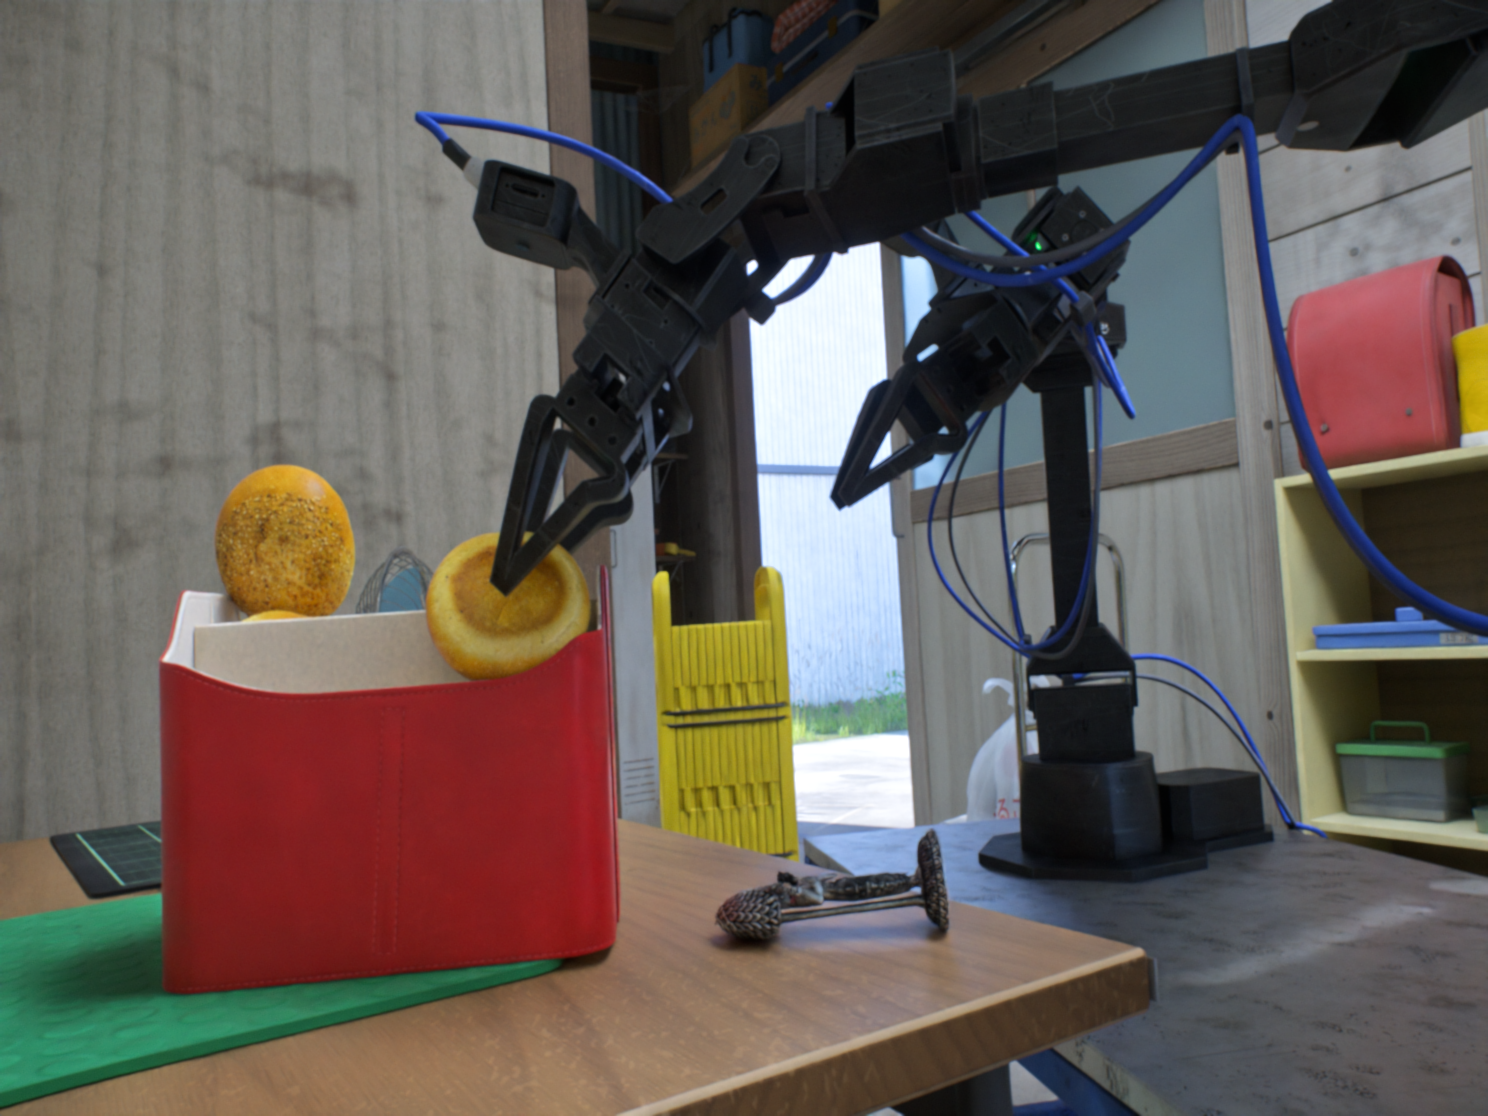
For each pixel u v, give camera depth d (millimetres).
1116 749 1048
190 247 1526
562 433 569
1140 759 1024
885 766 6179
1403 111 496
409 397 1669
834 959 481
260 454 1551
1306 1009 636
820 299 11029
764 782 2110
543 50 1837
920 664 3440
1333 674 2244
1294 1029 607
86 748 1412
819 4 3587
